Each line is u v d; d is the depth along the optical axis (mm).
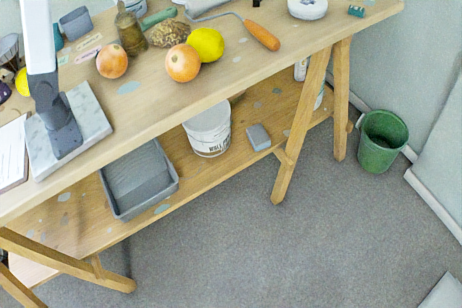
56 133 623
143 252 1305
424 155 1114
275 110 1238
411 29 1019
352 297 1044
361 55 1360
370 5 762
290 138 1084
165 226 1361
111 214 1089
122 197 1119
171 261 1262
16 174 614
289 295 1100
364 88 1444
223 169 1118
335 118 1159
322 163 1403
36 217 1137
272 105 1256
